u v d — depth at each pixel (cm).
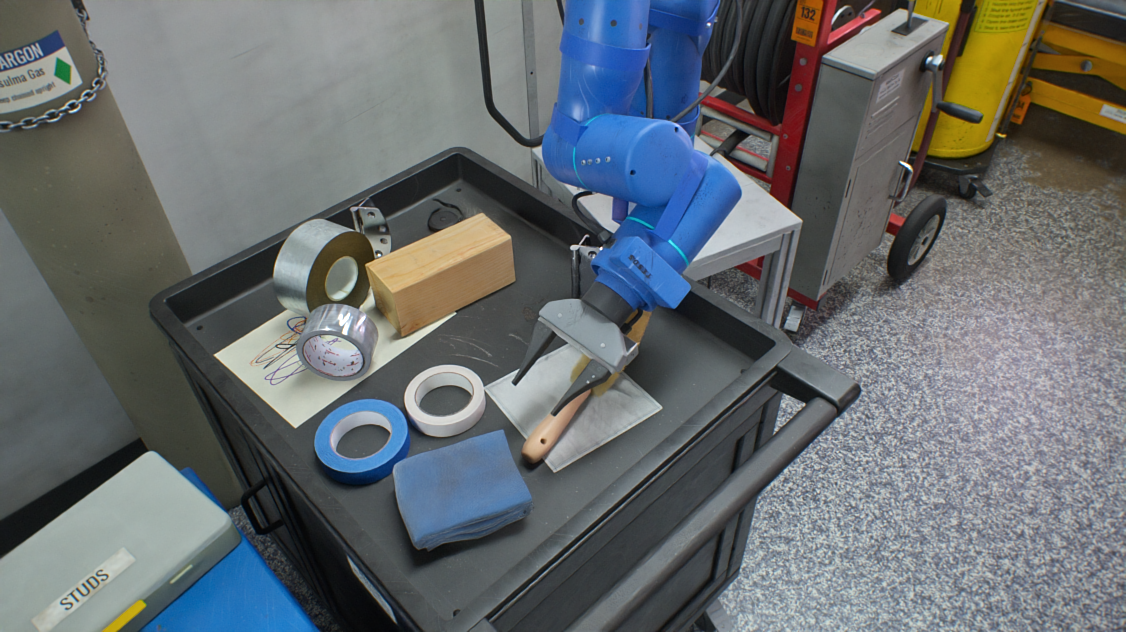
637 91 141.7
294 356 119.1
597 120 99.2
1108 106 246.9
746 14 179.3
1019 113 266.1
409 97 194.8
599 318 98.3
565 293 126.5
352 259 120.8
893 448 186.2
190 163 164.0
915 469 181.8
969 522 171.5
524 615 90.3
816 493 178.4
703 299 115.9
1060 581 161.0
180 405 157.8
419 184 144.7
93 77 121.5
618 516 94.5
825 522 173.1
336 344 120.5
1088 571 162.3
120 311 139.9
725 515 90.5
